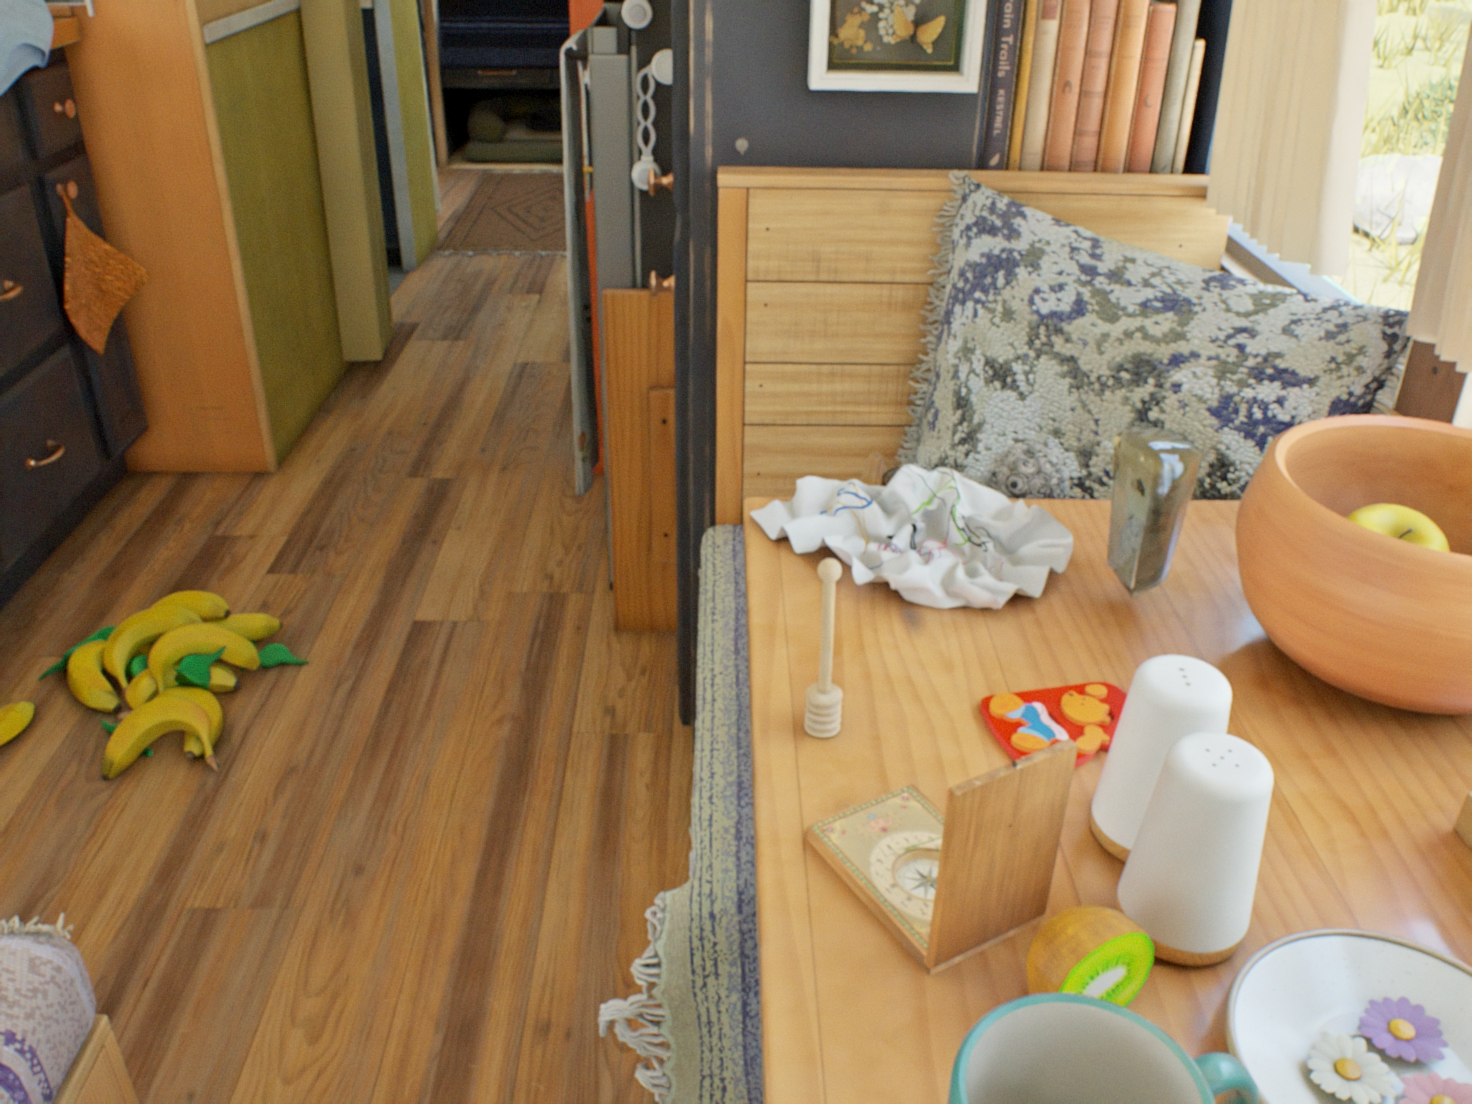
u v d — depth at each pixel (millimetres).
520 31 4816
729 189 1273
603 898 1592
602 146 1761
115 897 1572
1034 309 1181
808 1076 510
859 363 1376
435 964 1492
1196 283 1077
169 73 2238
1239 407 1039
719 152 1300
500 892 1597
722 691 1153
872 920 586
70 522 2385
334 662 2034
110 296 2314
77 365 2280
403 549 2360
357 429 2832
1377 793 670
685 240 1375
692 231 1341
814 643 788
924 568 816
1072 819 649
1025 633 802
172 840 1665
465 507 2512
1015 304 1198
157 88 2250
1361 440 802
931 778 676
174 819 1701
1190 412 1068
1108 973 516
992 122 1303
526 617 2163
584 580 2274
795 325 1348
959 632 802
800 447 1420
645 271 1852
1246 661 778
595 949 1518
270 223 2589
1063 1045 431
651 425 1923
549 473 2653
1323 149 1029
